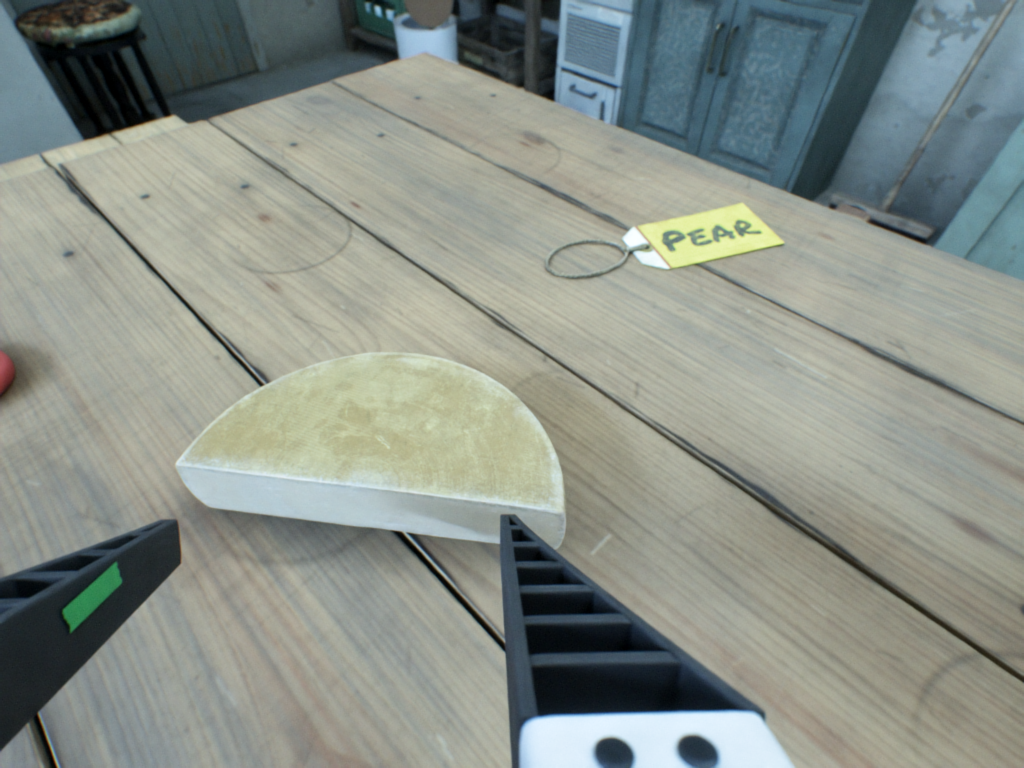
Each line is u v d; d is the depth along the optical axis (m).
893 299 0.298
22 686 0.093
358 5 2.850
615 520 0.211
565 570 0.110
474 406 0.213
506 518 0.139
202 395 0.252
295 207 0.359
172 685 0.173
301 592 0.192
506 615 0.104
